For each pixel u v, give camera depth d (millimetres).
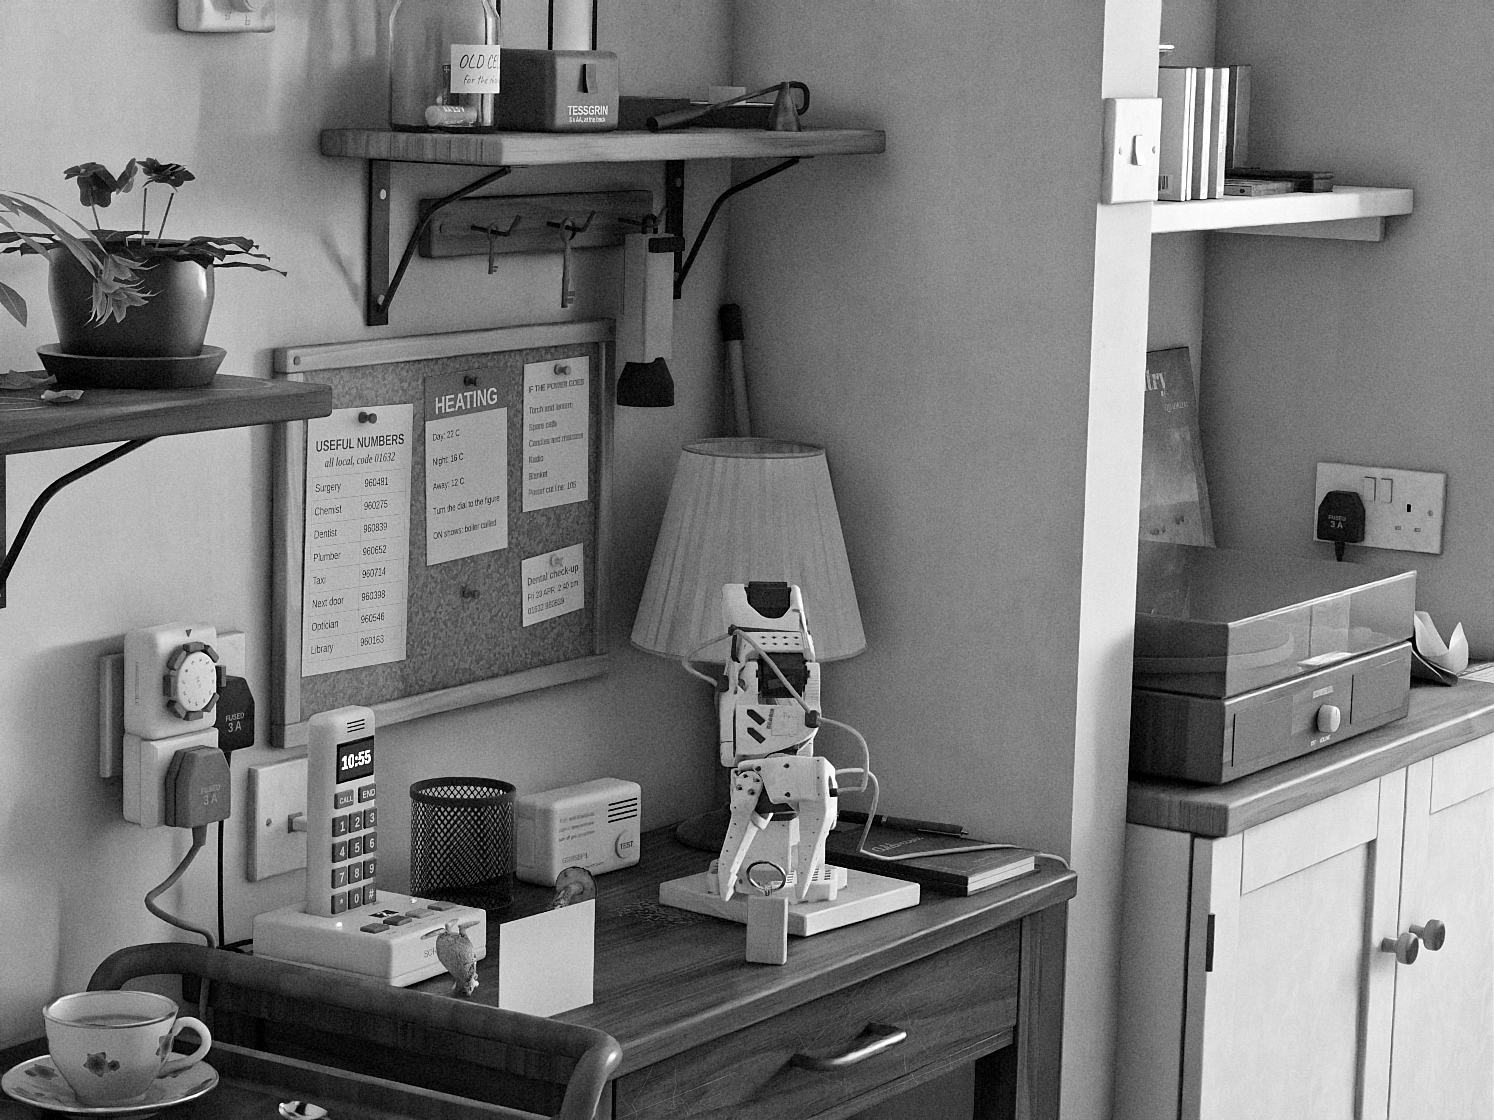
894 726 3144
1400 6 3824
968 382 3066
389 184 2772
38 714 2517
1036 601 3054
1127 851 3149
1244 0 3921
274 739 2725
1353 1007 3425
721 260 3176
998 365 3049
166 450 2599
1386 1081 3492
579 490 3011
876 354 3113
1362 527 3894
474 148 2625
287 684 2714
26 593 2495
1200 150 3446
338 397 2737
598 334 3004
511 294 2924
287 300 2693
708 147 2835
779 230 3153
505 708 2976
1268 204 3538
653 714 3160
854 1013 2765
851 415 3133
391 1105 2383
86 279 2363
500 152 2614
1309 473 3940
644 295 2983
